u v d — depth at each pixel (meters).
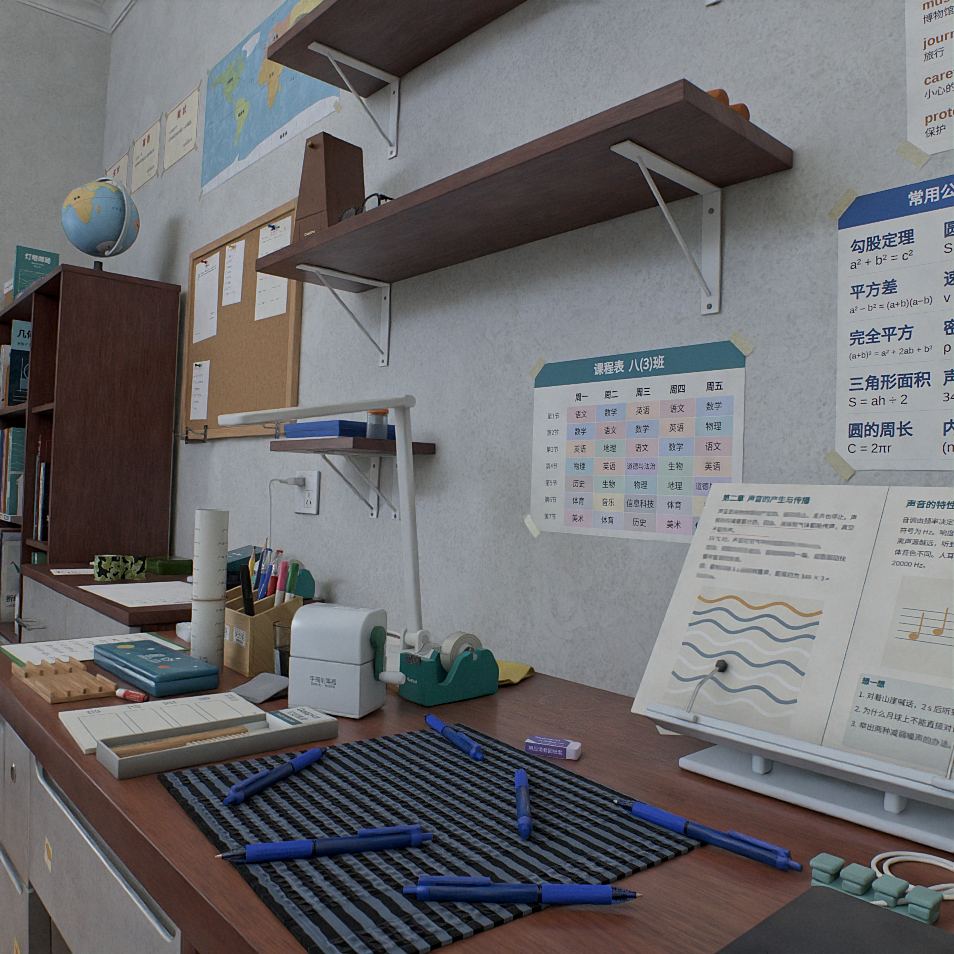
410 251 1.210
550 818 0.587
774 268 0.862
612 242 1.035
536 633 1.110
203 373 1.996
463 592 1.230
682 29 0.962
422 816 0.583
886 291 0.769
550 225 1.069
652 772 0.701
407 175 1.387
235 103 1.958
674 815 0.568
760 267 0.875
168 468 2.102
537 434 1.123
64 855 0.707
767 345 0.865
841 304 0.803
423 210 1.027
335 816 0.577
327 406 0.939
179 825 0.555
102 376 1.987
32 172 2.681
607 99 1.050
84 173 2.796
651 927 0.443
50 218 2.724
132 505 2.039
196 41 2.189
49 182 2.718
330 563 1.526
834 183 0.813
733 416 0.892
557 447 1.093
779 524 0.766
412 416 1.347
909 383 0.750
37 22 2.676
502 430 1.179
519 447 1.151
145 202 2.440
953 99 0.725
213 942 0.447
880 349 0.772
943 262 0.730
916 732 0.583
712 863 0.525
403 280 1.383
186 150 2.195
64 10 2.720
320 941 0.413
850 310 0.796
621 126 0.768
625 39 1.030
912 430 0.747
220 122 2.023
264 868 0.492
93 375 1.972
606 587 1.021
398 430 1.082
